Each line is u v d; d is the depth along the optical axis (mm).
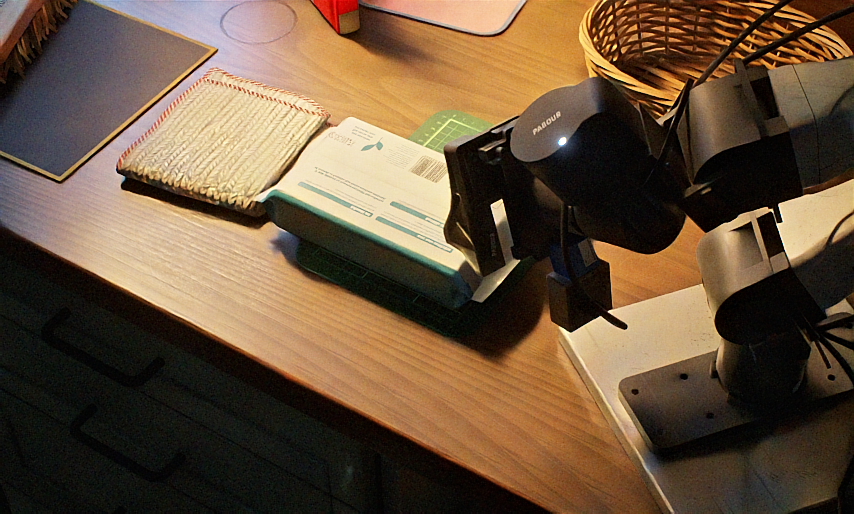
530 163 903
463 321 1173
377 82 1398
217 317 1186
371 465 1232
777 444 1062
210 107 1347
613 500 1051
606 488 1058
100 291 1231
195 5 1493
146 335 1303
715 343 1132
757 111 898
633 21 1384
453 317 1176
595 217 952
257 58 1428
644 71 1401
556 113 910
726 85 928
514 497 1061
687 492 1034
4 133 1352
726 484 1038
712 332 1140
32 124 1361
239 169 1279
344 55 1429
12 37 1388
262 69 1416
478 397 1121
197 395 1312
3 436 1632
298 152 1306
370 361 1149
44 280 1351
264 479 1330
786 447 1060
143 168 1287
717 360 1085
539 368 1140
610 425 1096
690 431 1060
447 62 1417
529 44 1435
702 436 1056
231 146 1307
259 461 1314
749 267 988
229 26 1466
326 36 1451
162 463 1435
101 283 1221
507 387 1127
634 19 1384
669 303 1163
